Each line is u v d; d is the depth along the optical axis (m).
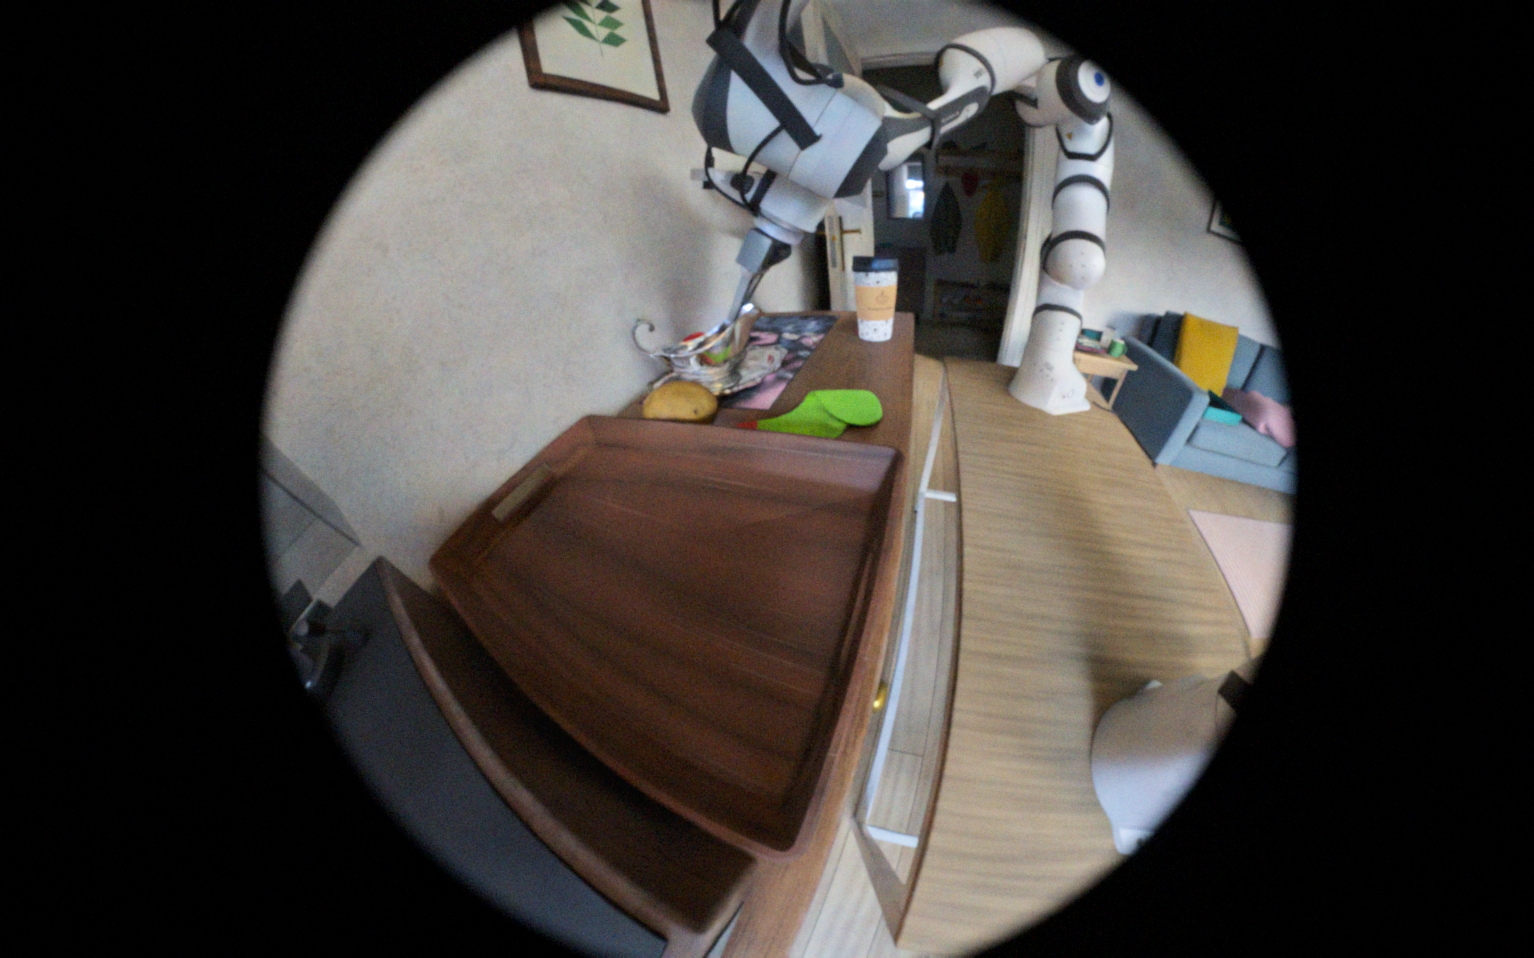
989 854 0.140
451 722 0.074
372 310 0.151
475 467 0.287
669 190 0.466
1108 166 0.267
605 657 0.183
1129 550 0.318
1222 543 0.756
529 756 0.086
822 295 1.506
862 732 0.141
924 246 2.662
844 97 0.164
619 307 0.447
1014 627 0.295
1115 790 0.128
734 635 0.190
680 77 0.371
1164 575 0.272
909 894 0.135
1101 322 1.347
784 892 0.083
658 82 0.329
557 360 0.369
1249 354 0.725
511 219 0.250
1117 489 0.402
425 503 0.234
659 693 0.164
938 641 0.887
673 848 0.074
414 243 0.166
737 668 0.173
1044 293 0.513
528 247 0.284
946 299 2.931
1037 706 0.226
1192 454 0.907
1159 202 0.756
